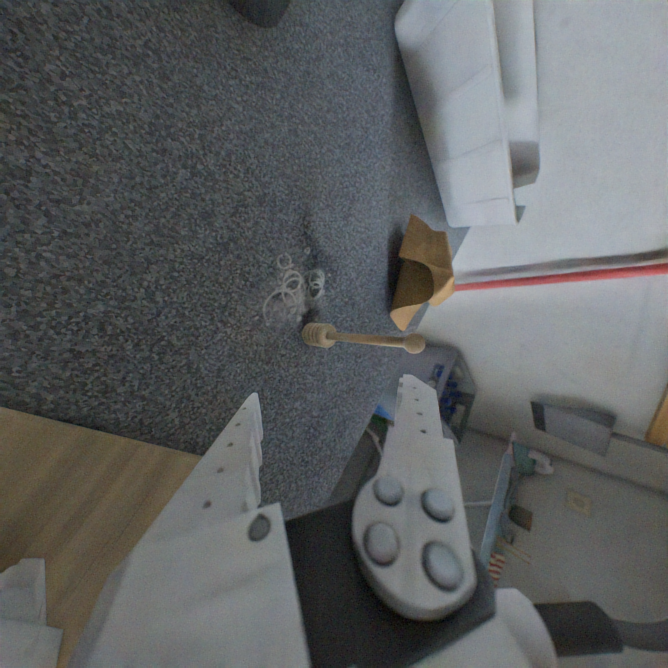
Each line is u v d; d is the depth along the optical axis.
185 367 0.150
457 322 0.873
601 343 0.643
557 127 0.398
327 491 0.241
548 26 0.333
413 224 0.281
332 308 0.230
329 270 0.224
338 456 0.249
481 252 0.628
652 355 0.597
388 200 0.278
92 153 0.117
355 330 0.254
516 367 0.889
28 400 0.108
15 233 0.103
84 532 0.116
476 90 0.255
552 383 0.853
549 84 0.370
